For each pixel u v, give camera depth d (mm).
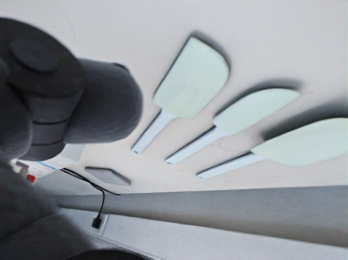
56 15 229
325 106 231
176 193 723
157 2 187
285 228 443
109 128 77
